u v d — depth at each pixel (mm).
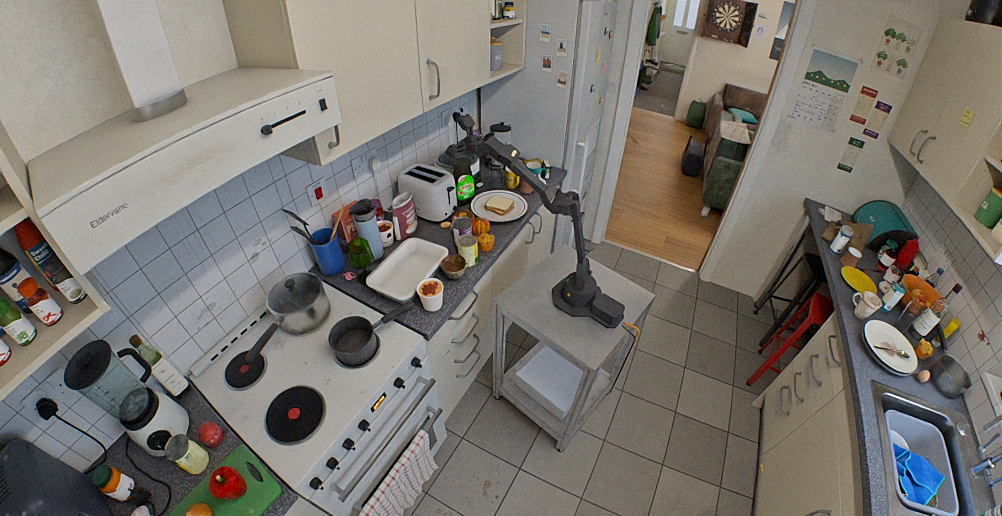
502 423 1845
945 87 993
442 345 1390
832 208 1852
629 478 1605
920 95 1183
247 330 1148
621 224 3209
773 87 1754
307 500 913
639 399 1938
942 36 997
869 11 1227
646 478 1599
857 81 1446
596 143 2414
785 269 2169
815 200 1921
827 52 1461
